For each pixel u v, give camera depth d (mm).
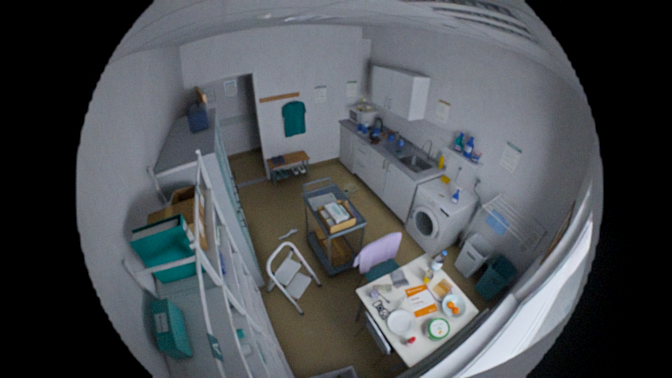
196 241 735
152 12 250
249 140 4819
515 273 2048
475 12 597
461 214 2528
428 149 3185
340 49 3381
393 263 2323
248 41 2663
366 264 2148
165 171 1191
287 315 2244
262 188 4007
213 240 1078
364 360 1855
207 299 812
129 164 850
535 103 1512
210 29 1422
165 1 237
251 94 4249
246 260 2081
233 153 4796
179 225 776
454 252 2942
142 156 1053
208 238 1086
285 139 3931
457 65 2244
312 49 3185
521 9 231
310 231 3254
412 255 2933
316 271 2732
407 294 1735
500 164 2158
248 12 1000
